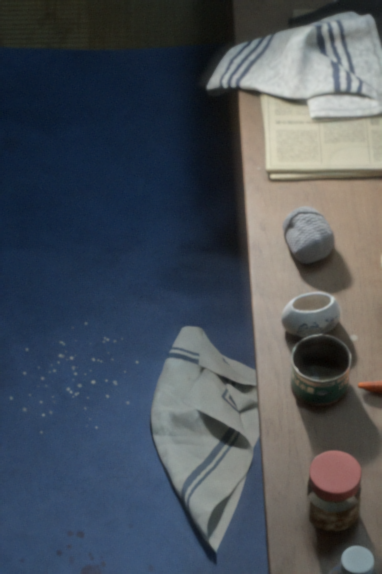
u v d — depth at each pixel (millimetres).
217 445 2783
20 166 3163
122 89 3293
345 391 2148
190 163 3173
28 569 2640
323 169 2365
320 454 1988
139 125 3233
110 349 2905
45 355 2893
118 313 2954
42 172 3153
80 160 3173
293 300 2181
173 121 3241
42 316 2945
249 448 2763
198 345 2901
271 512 2042
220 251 3044
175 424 2770
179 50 3362
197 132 3224
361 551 1760
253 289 2253
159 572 2641
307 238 2244
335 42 2468
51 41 3377
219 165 3171
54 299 2970
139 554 2660
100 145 3197
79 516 2700
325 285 2259
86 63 3334
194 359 2887
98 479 2743
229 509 2710
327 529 2014
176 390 2830
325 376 2163
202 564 2651
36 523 2691
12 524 2689
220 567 2648
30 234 3061
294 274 2270
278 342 2199
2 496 2721
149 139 3210
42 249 3040
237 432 2795
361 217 2334
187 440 2775
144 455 2773
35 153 3182
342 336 2207
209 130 3228
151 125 3233
